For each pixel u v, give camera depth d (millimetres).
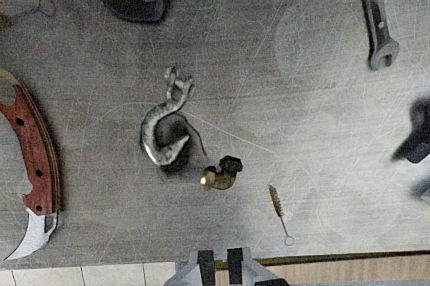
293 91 309
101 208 342
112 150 322
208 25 291
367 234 359
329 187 340
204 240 357
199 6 287
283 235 357
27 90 301
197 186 336
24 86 299
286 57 300
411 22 297
